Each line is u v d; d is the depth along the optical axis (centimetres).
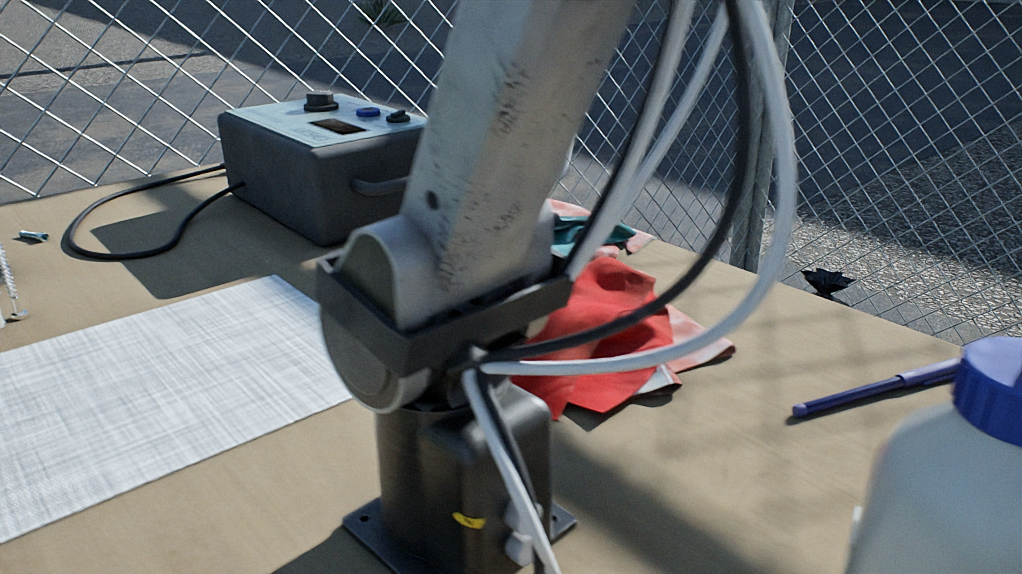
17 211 87.2
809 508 41.5
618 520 40.7
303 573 37.5
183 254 75.1
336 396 51.6
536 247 34.7
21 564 38.2
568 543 39.2
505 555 36.5
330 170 73.4
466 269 30.8
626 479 43.8
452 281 30.7
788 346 57.6
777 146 24.2
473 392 31.9
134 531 40.3
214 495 42.8
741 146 25.1
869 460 45.2
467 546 34.7
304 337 59.1
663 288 67.1
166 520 41.0
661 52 27.8
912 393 51.7
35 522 40.7
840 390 52.1
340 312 32.4
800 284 247.8
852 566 26.7
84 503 42.0
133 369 55.0
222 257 74.3
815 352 56.8
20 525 40.5
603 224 33.1
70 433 48.0
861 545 25.8
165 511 41.6
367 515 40.6
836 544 39.0
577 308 56.0
